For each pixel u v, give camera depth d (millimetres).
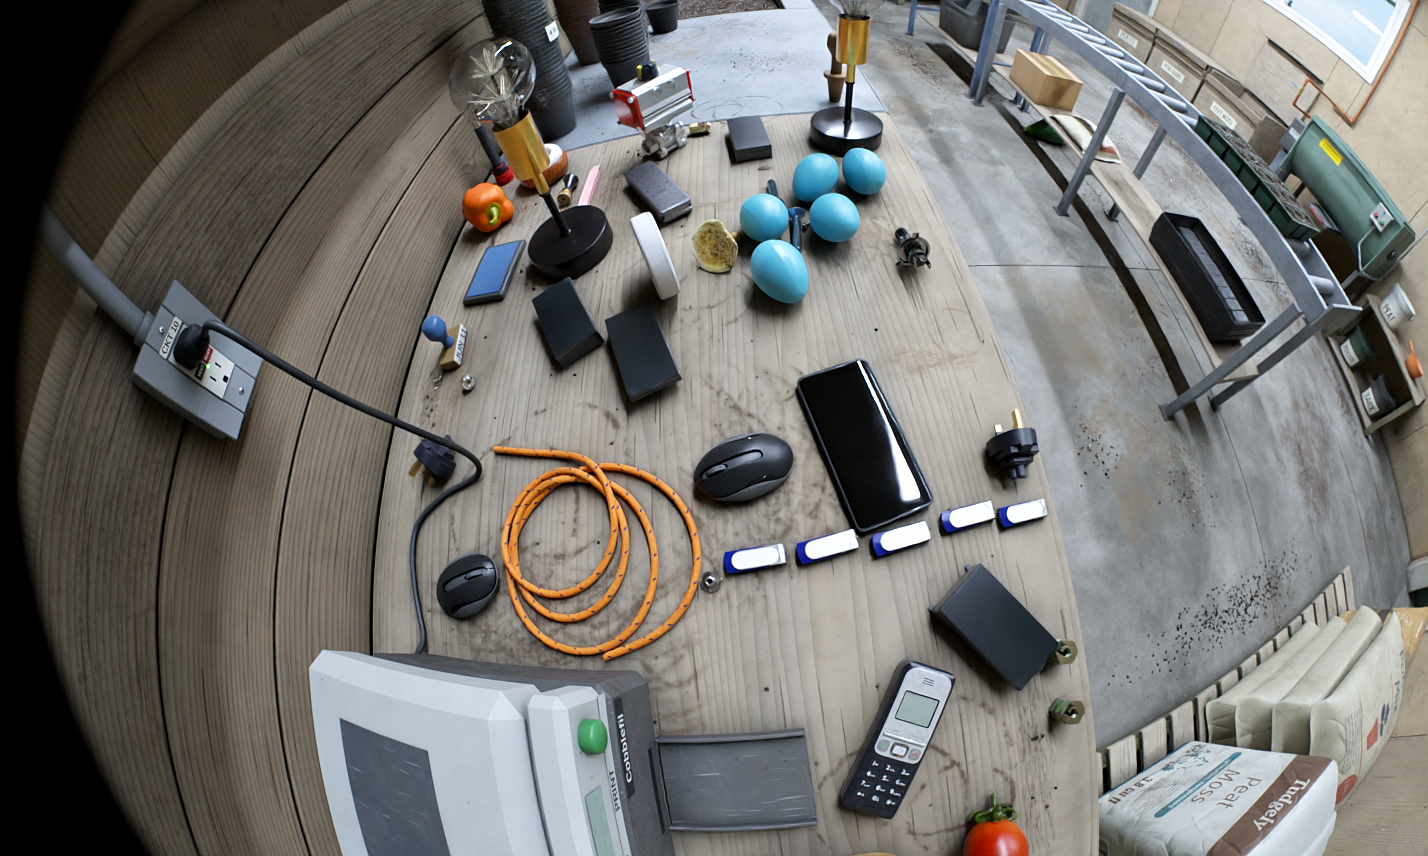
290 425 261
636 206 577
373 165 357
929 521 389
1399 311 907
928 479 406
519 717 181
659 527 389
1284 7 910
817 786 291
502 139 349
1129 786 709
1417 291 785
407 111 397
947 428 427
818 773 296
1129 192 1498
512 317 497
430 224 504
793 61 801
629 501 391
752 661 340
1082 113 2409
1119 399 1395
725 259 507
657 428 430
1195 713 838
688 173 607
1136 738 845
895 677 322
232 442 181
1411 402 852
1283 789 304
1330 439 1283
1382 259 924
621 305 497
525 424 433
